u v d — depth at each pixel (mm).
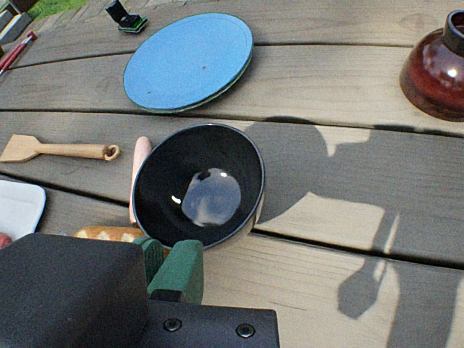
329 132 308
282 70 371
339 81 338
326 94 333
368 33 366
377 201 259
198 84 380
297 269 249
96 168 375
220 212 266
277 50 393
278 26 419
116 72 474
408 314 208
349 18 390
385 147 282
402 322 207
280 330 229
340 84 335
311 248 255
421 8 366
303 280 243
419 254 228
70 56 561
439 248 225
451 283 209
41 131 457
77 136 420
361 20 382
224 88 357
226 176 278
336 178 280
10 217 373
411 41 341
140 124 393
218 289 258
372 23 374
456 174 249
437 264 239
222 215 264
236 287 255
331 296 231
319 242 269
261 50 401
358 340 210
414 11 366
